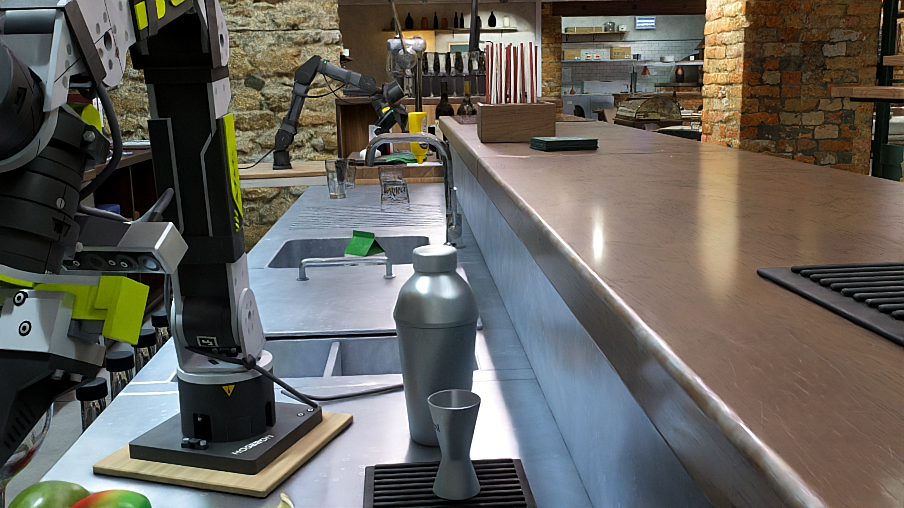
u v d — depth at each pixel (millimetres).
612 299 507
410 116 3199
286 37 5634
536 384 1064
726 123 5697
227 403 845
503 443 893
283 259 2023
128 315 458
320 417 935
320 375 1287
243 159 5772
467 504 746
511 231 1306
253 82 5677
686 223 751
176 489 807
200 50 750
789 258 600
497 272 1538
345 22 14917
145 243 556
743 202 867
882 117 5459
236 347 892
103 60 528
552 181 1078
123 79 5636
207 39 744
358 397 1033
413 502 752
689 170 1169
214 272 817
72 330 456
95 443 915
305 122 5732
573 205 871
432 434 883
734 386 356
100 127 550
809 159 5520
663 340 421
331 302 1442
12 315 459
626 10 15113
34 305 456
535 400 1011
